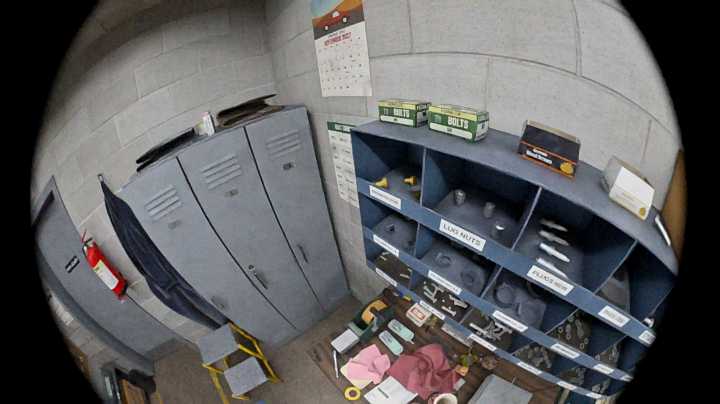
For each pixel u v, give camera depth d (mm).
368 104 640
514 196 398
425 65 424
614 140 146
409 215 408
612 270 104
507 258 262
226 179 735
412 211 396
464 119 295
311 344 1488
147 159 518
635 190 82
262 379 1000
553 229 303
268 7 748
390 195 425
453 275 443
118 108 441
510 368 503
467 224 366
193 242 700
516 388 367
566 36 136
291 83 950
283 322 1306
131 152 601
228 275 879
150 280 786
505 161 239
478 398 402
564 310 200
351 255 1395
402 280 615
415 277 536
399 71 488
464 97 396
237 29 753
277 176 905
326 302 1584
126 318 705
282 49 858
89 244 404
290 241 1099
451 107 331
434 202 411
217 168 692
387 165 558
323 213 1195
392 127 402
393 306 845
